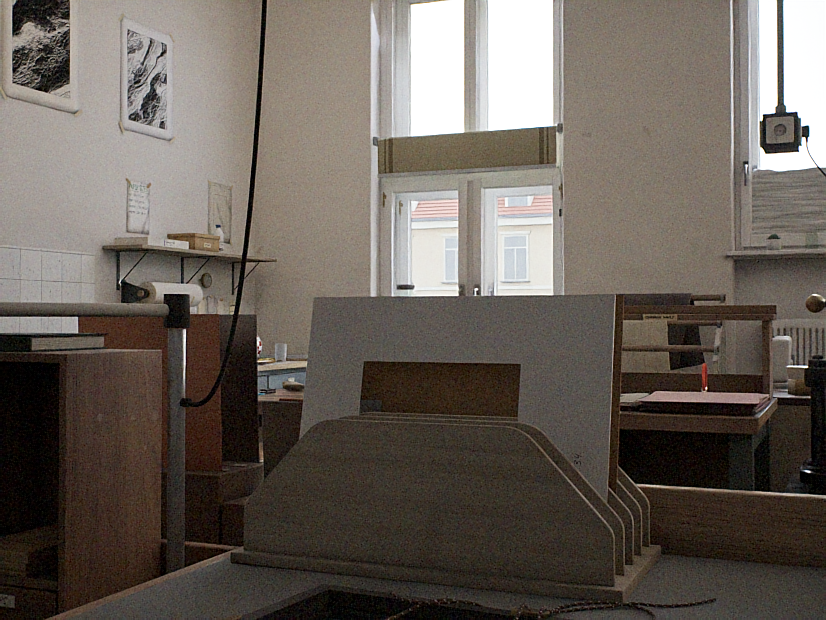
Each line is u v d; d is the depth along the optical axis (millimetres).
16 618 1230
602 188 6355
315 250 7105
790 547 1076
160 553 1373
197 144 6659
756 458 3355
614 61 6342
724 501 1102
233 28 7061
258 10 7316
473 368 1142
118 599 941
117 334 1886
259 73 1275
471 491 991
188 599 941
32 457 1431
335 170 7058
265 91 7281
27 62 5279
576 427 1041
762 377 3417
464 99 6849
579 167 6413
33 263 5295
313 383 1164
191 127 6599
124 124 5978
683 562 1086
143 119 6145
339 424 1046
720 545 1103
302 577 1022
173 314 1258
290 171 7191
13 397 1400
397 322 1141
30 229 5293
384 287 7037
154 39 6252
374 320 1153
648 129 6255
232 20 7050
